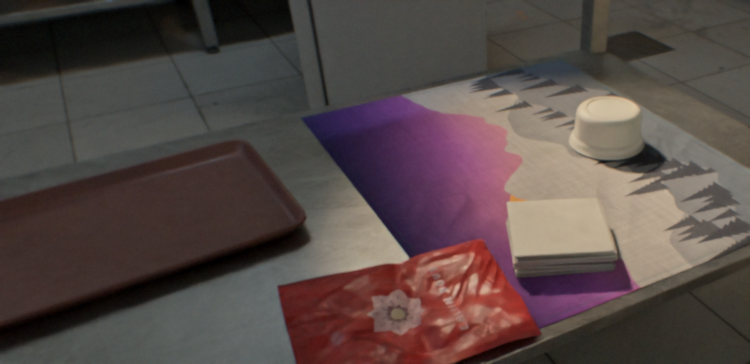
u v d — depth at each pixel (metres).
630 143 1.089
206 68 2.074
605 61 1.413
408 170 1.068
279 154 1.111
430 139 1.147
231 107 1.862
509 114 1.220
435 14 1.673
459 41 1.715
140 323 0.798
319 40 1.695
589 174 1.056
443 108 1.240
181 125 1.779
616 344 1.146
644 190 1.020
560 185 1.032
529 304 0.820
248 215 0.968
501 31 2.316
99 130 1.758
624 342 1.149
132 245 0.913
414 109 1.237
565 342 0.795
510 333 0.760
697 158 1.094
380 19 1.673
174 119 1.806
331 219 0.965
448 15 1.676
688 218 0.962
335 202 0.999
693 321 1.189
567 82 1.328
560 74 1.359
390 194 1.013
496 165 1.079
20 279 0.858
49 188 0.990
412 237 0.928
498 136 1.155
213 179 1.046
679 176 1.051
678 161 1.087
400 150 1.118
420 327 0.780
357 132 1.168
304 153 1.113
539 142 1.138
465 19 1.684
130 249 0.906
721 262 0.885
